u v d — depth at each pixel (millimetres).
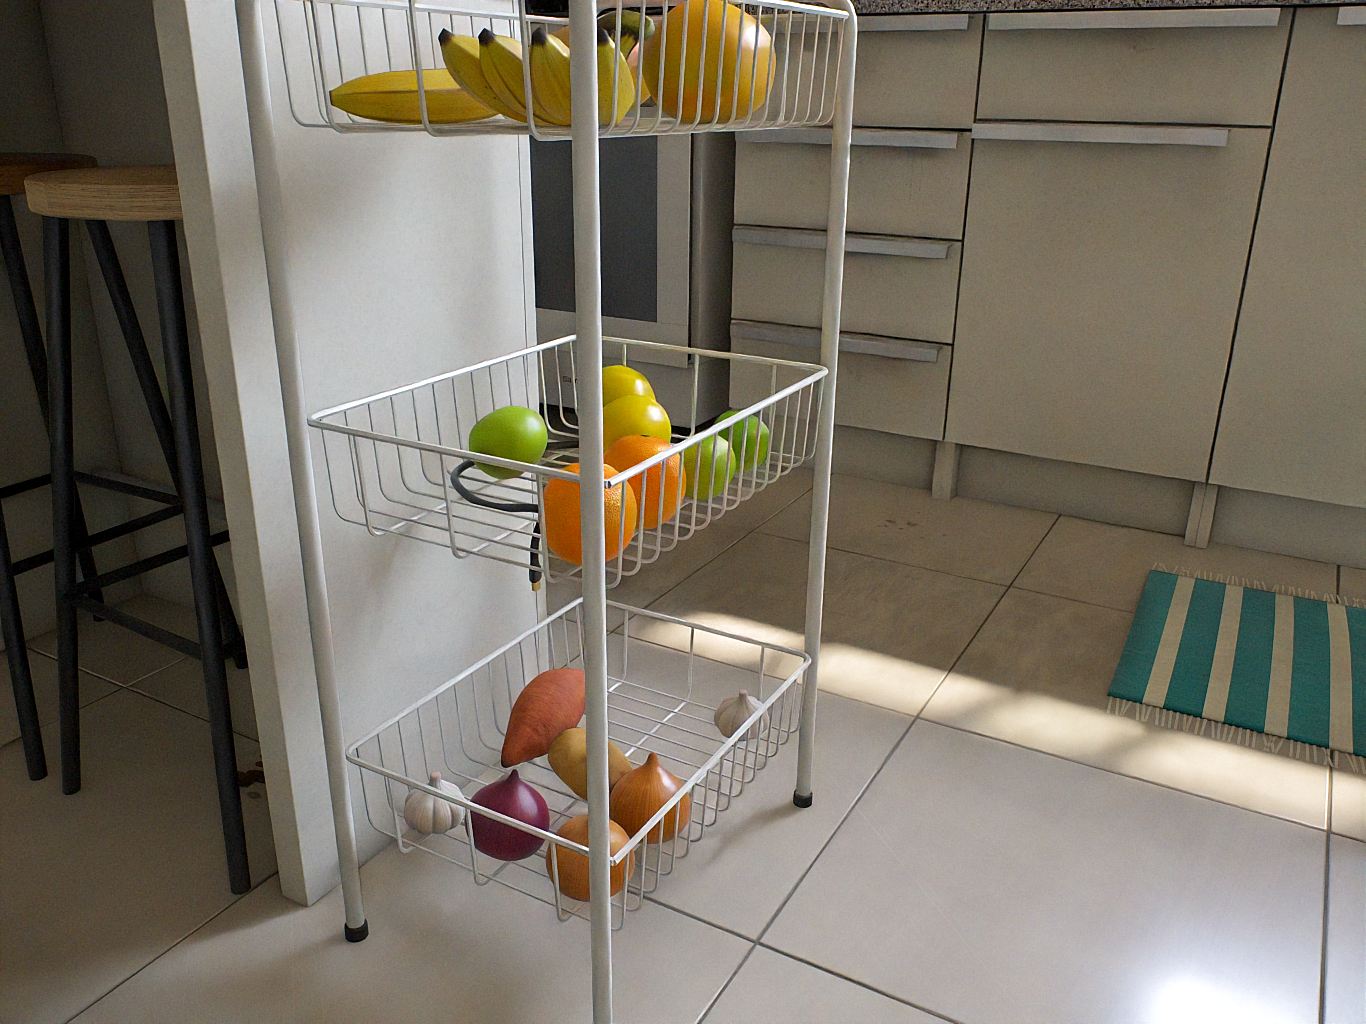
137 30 1326
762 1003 943
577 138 634
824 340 1023
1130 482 1967
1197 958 997
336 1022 918
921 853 1132
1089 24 1696
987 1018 930
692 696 1420
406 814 984
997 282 1917
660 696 1419
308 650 984
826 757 1293
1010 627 1613
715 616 1637
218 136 810
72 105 1427
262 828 1158
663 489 790
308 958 986
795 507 2068
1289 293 1703
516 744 1074
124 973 966
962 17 1783
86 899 1054
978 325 1956
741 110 874
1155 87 1707
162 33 787
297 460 843
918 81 1880
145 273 1457
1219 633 1589
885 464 2192
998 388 1973
